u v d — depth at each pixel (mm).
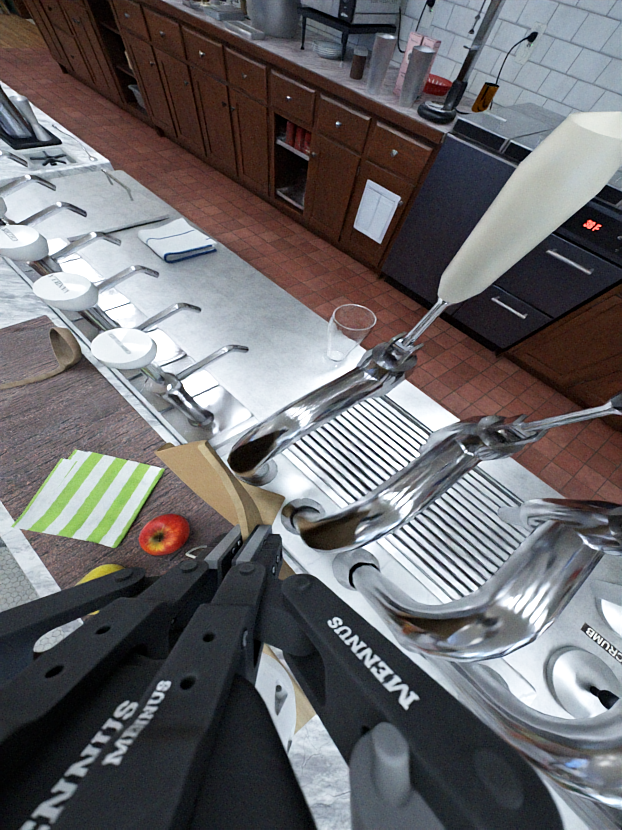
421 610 194
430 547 442
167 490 419
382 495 183
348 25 1299
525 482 508
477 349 1843
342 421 527
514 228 97
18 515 384
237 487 116
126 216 707
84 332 508
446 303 144
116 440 444
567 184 82
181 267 664
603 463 1551
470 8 1231
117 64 2413
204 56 1712
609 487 1488
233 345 315
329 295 1925
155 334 522
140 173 2352
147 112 2505
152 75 2132
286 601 68
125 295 567
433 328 1887
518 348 1653
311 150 1680
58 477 409
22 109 727
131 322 529
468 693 217
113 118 2728
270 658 336
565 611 420
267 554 98
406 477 189
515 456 1513
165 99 2208
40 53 3239
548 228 96
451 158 1220
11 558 1081
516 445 187
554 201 87
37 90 2825
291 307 643
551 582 164
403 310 1935
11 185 412
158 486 420
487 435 188
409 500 176
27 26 3572
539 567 172
